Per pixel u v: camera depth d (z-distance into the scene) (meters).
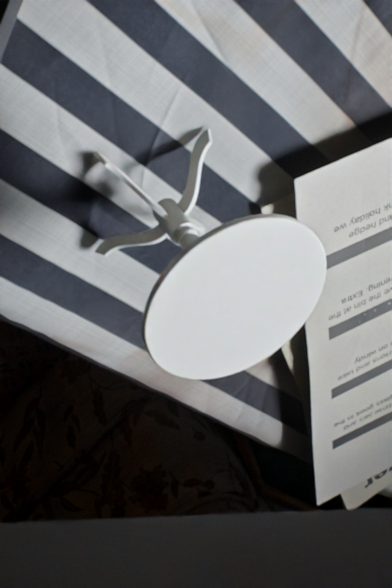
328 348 0.412
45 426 1.422
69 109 0.298
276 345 0.309
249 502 1.269
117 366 0.381
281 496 1.399
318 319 0.398
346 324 0.408
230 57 0.313
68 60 0.287
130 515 1.268
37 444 1.421
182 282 0.273
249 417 0.438
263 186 0.355
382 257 0.394
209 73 0.313
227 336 0.296
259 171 0.349
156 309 0.274
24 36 0.276
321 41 0.326
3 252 0.320
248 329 0.298
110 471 1.318
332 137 0.356
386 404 0.463
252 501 1.290
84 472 1.349
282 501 1.408
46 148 0.303
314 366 0.415
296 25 0.317
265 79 0.325
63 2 0.275
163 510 1.248
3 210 0.310
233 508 1.215
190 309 0.281
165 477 1.262
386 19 0.334
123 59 0.295
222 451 1.305
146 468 1.286
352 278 0.393
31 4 0.271
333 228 0.369
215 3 0.298
